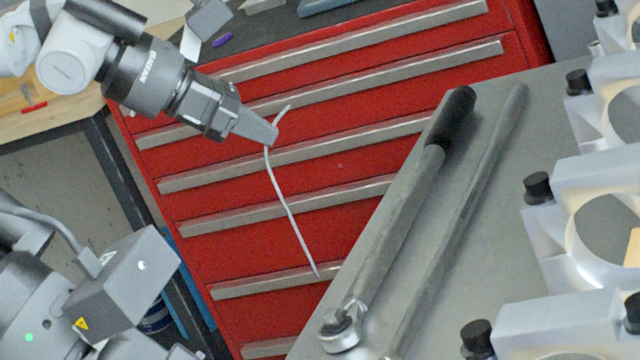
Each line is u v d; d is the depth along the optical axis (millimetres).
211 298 2622
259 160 2361
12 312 750
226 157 2419
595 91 718
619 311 486
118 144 3133
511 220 1187
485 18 2078
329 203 2352
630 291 620
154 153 2479
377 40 2144
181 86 1356
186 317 2700
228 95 1350
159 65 1337
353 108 2261
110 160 2556
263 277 2526
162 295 2915
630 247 728
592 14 2034
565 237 618
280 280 2490
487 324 511
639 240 731
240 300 2590
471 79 2145
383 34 2134
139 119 2450
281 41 2246
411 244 1233
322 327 1107
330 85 2227
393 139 2263
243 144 2389
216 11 1333
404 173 1410
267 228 2469
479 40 2103
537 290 1044
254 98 2327
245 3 2568
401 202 1267
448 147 1378
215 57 2329
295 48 2242
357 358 1069
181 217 2536
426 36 2135
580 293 497
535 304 505
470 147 1399
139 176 3160
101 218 3281
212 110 1354
